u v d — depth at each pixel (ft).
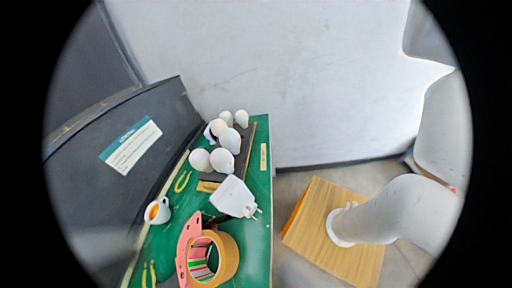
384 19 0.558
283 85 1.551
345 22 0.776
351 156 2.694
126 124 0.629
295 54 1.204
